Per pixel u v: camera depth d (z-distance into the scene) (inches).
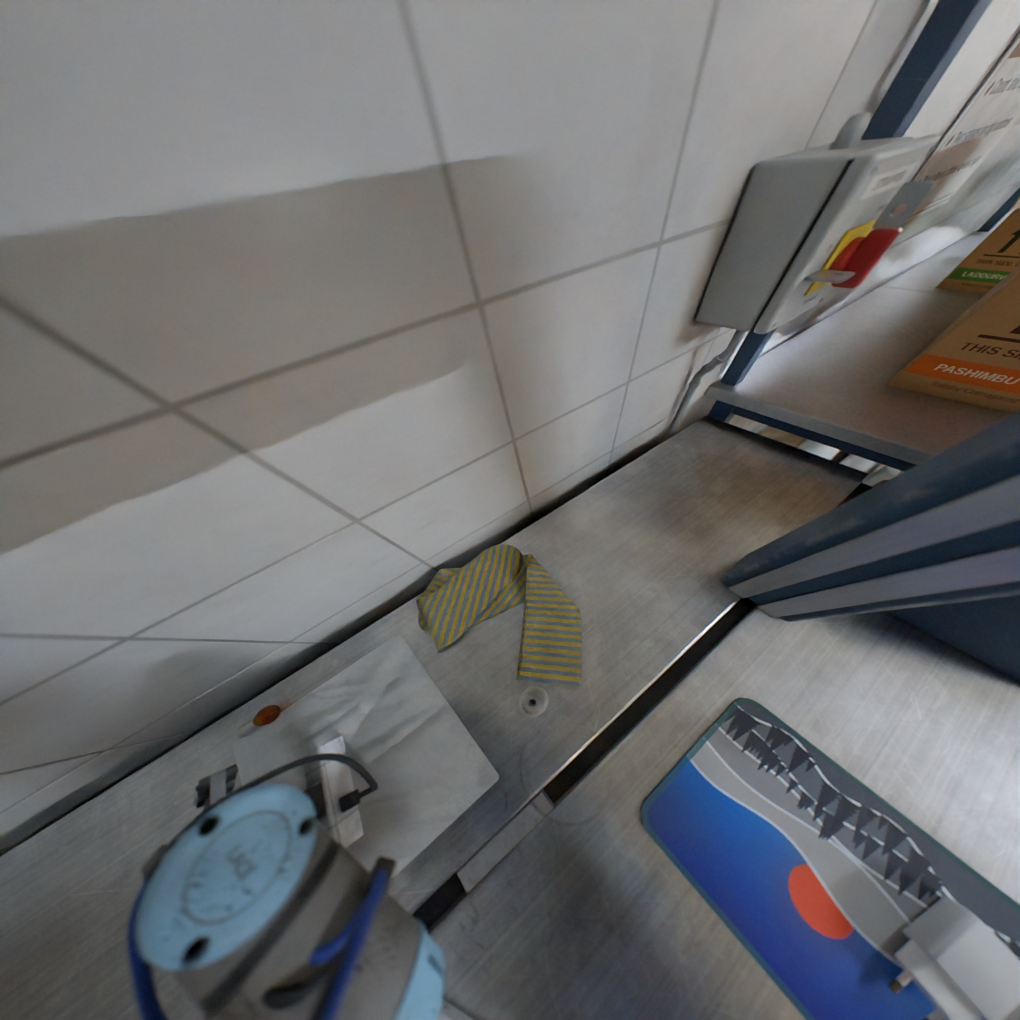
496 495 17.04
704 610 15.63
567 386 13.68
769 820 10.78
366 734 13.64
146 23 3.70
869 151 9.70
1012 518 6.22
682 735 12.56
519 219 7.66
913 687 12.81
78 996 9.91
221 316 5.84
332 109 4.91
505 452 14.56
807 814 10.78
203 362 6.16
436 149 5.95
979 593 7.76
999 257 27.55
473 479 14.62
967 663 13.14
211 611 11.00
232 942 5.14
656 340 15.20
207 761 13.63
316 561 12.34
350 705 14.44
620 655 14.69
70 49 3.57
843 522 9.18
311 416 8.15
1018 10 13.18
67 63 3.61
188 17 3.82
